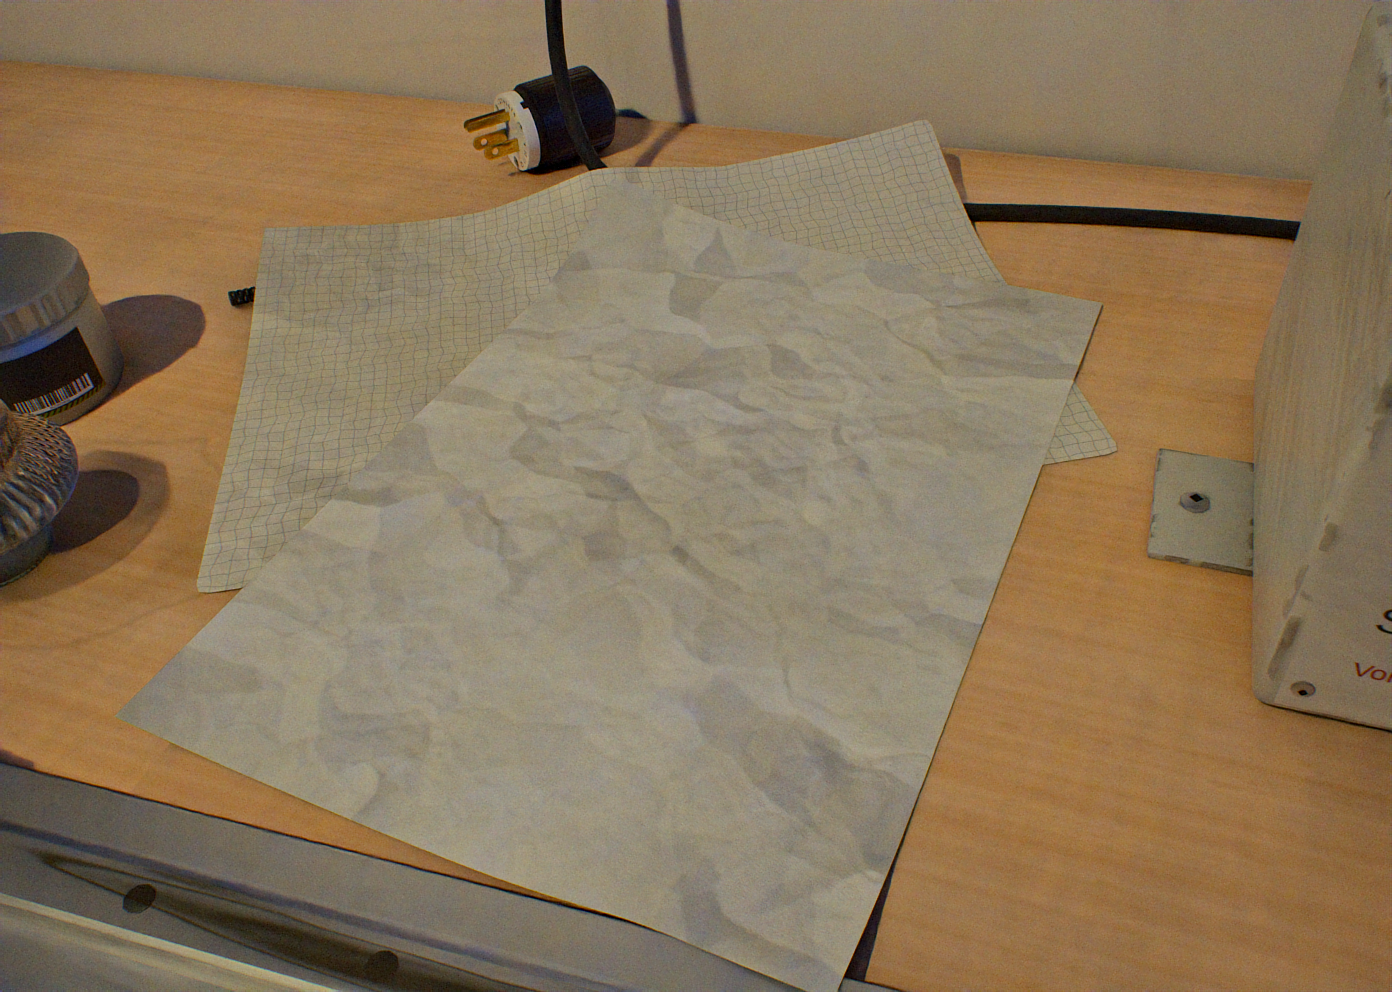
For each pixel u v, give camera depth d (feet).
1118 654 1.045
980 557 1.143
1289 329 1.133
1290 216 1.589
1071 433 1.275
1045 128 1.756
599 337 1.470
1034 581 1.118
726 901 0.871
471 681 1.067
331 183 1.850
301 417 1.382
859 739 0.992
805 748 0.989
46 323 1.334
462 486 1.268
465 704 1.048
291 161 1.920
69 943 0.871
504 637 1.105
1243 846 0.898
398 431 1.349
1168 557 1.121
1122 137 1.726
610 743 1.005
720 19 1.819
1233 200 1.631
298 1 2.060
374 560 1.191
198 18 2.157
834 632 1.083
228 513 1.260
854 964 0.848
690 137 1.892
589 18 1.892
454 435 1.336
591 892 0.886
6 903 0.857
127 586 1.192
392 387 1.417
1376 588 0.866
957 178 1.731
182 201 1.836
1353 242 0.919
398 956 0.795
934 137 1.678
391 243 1.649
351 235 1.655
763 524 1.196
